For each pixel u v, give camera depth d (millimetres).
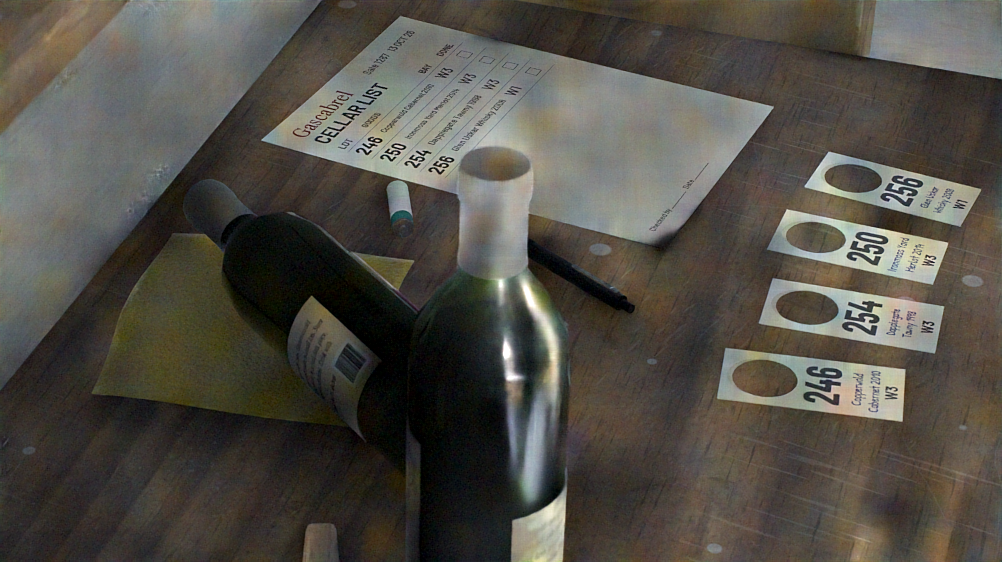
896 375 1406
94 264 1488
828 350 1428
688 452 1340
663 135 1639
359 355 1299
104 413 1357
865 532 1285
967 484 1322
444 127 1641
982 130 1658
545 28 1769
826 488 1316
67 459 1320
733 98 1686
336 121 1644
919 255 1518
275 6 1720
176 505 1289
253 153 1605
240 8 1652
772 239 1529
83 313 1441
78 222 1452
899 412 1376
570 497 1304
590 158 1610
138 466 1317
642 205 1561
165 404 1366
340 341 1312
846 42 1855
